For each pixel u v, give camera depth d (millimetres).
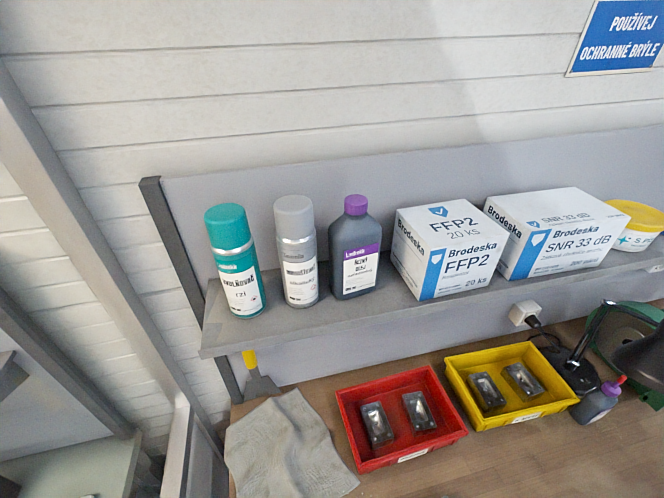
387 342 924
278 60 466
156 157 507
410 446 823
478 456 806
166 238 543
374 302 570
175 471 747
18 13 374
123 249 592
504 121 617
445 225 546
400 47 494
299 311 556
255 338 511
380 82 518
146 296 670
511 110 606
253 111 500
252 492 750
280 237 476
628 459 795
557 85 597
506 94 584
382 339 908
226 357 781
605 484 754
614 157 689
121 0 388
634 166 781
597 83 615
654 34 579
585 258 614
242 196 538
